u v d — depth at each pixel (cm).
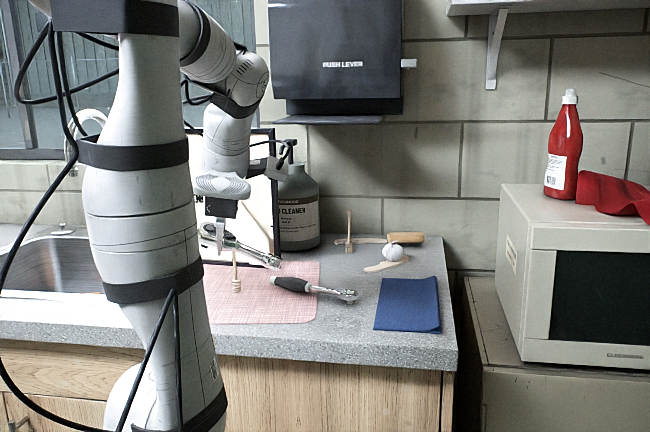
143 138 40.7
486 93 132.1
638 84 125.8
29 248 146.2
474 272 144.4
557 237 91.3
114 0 37.2
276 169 82.5
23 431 109.8
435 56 132.0
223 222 85.4
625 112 127.8
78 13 38.0
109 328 94.6
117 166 40.7
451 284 146.4
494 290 134.2
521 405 99.0
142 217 42.1
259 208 118.5
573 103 105.6
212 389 50.4
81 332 95.9
